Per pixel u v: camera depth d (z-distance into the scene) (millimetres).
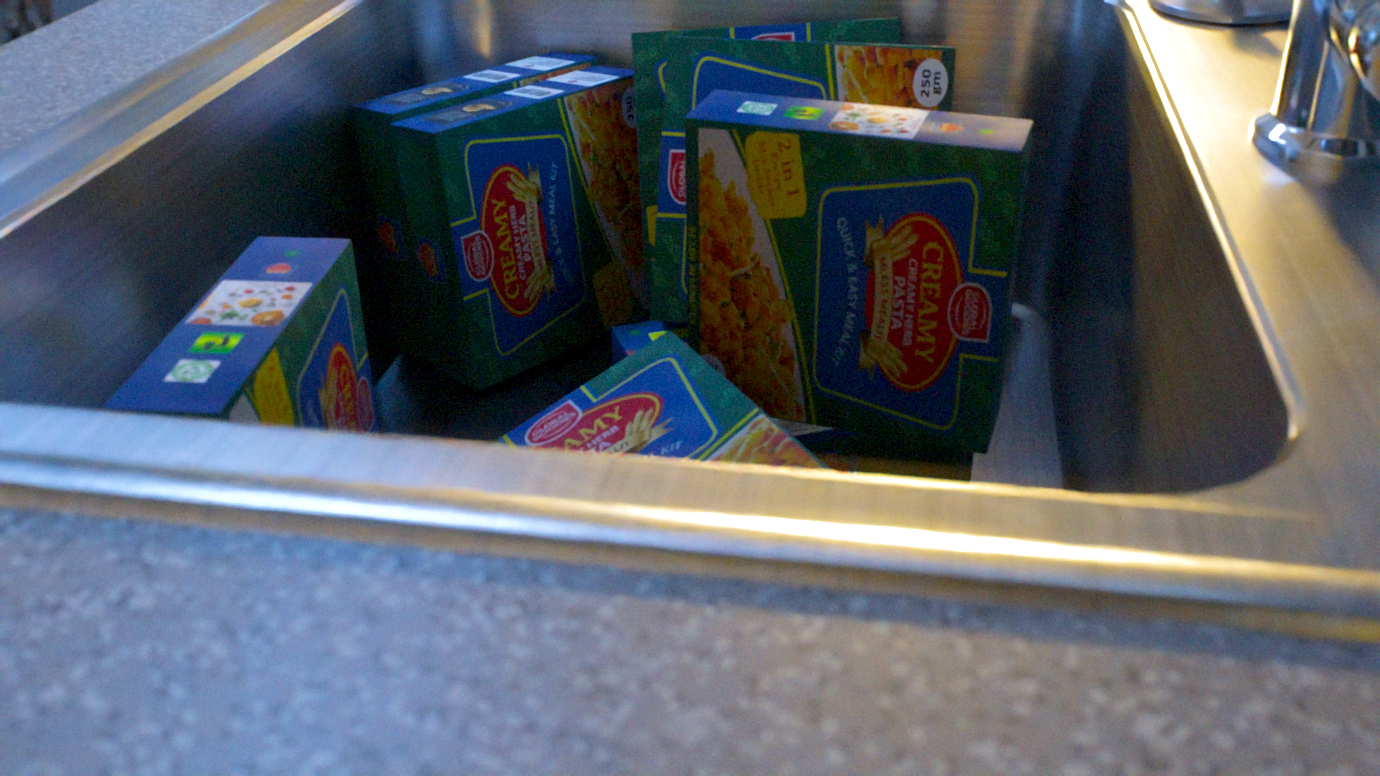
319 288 481
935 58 596
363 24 672
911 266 522
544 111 651
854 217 520
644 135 652
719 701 235
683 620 254
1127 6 640
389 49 703
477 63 745
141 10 655
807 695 237
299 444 305
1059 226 710
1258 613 251
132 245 485
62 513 287
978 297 519
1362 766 221
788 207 527
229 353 434
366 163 667
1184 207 460
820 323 547
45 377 439
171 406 405
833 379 557
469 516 278
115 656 247
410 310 688
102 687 240
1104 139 650
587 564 270
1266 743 226
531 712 234
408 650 248
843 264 531
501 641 250
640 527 274
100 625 255
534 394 669
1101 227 624
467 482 291
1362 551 267
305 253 502
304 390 470
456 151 621
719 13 714
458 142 620
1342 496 284
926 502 283
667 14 719
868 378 551
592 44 732
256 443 306
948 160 497
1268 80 534
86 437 309
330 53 637
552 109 654
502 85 674
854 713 233
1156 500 283
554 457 300
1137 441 484
